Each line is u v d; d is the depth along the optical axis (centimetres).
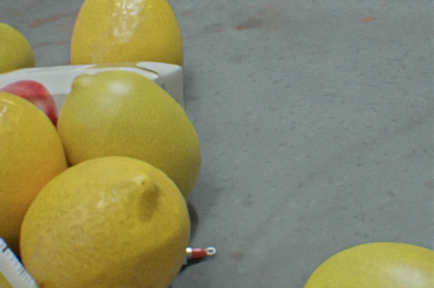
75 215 30.7
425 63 48.4
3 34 49.3
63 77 42.1
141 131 35.9
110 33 45.3
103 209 30.6
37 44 58.9
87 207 30.7
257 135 44.7
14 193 33.5
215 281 35.7
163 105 37.0
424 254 27.3
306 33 53.8
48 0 65.6
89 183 31.2
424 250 27.7
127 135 35.7
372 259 27.1
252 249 37.1
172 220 31.8
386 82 47.3
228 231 38.4
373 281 26.4
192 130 38.3
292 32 54.2
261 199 40.0
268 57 51.9
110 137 35.6
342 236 36.9
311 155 42.4
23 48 50.2
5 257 30.6
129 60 45.2
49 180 34.8
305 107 46.4
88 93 36.2
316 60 50.6
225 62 52.2
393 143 42.2
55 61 56.1
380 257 27.1
